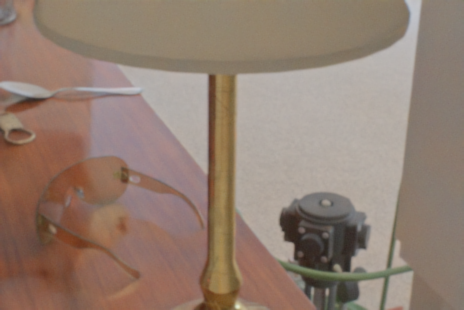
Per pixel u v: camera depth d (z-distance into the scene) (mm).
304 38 475
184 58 469
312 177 2708
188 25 466
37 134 1101
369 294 2120
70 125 1130
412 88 685
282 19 468
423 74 667
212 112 604
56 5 513
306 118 3153
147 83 3464
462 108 626
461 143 634
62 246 851
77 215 909
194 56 467
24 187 966
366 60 3775
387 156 2862
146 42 472
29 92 1226
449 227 665
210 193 633
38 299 768
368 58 3801
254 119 3136
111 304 763
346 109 3241
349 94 3388
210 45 465
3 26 1533
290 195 2594
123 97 1226
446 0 625
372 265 2242
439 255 684
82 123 1136
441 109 651
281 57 471
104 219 902
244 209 2508
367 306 2074
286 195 2593
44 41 1458
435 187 675
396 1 531
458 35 618
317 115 3182
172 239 867
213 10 462
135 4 472
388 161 2826
